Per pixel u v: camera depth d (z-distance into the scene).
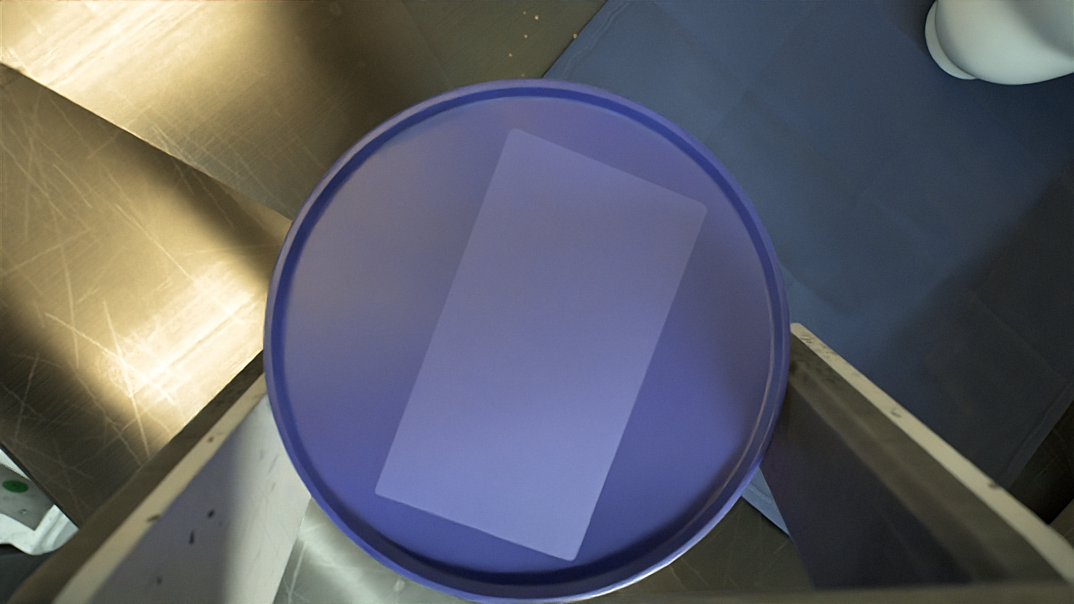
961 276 0.225
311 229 0.075
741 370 0.080
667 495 0.080
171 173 0.191
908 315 0.222
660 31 0.212
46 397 0.185
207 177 0.193
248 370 0.083
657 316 0.079
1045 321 0.230
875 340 0.220
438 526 0.078
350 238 0.075
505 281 0.077
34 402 0.185
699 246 0.079
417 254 0.076
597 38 0.209
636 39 0.211
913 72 0.225
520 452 0.078
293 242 0.073
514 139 0.076
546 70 0.208
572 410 0.078
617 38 0.210
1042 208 0.231
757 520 0.214
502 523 0.078
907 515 0.055
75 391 0.186
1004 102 0.229
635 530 0.080
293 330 0.075
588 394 0.078
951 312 0.225
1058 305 0.231
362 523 0.077
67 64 0.188
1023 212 0.229
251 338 0.193
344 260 0.075
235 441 0.069
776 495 0.085
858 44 0.222
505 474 0.078
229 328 0.193
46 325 0.186
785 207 0.217
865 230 0.221
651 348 0.079
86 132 0.188
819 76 0.220
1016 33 0.183
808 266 0.218
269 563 0.076
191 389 0.191
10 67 0.186
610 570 0.080
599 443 0.079
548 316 0.078
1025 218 0.230
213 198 0.193
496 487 0.078
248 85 0.195
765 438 0.079
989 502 0.053
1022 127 0.230
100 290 0.188
